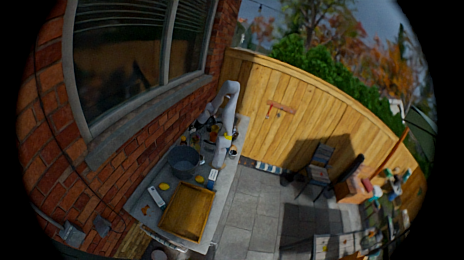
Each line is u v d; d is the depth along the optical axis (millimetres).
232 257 1097
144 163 807
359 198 1634
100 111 999
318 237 795
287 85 1709
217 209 862
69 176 227
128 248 596
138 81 1748
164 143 1029
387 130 1260
